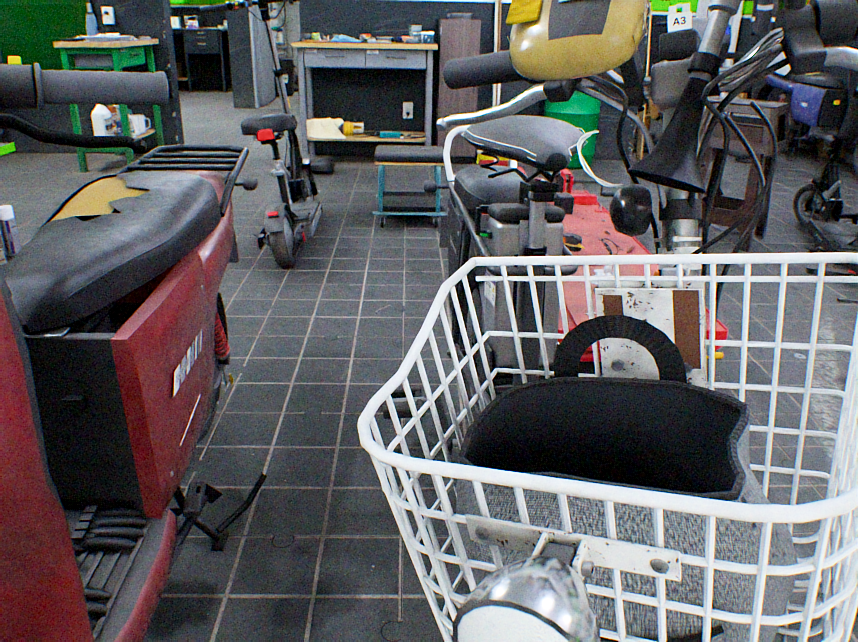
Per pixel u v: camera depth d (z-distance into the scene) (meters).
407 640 1.210
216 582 1.324
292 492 1.584
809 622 0.344
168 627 1.221
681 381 0.519
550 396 0.553
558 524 0.458
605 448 0.561
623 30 0.577
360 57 4.722
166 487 1.113
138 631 0.945
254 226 3.569
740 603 0.420
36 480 0.650
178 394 1.148
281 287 2.780
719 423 0.503
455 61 0.811
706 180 4.882
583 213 3.286
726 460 0.507
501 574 0.324
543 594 0.305
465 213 1.486
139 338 1.004
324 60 4.724
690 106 0.602
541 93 0.703
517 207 1.264
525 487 0.367
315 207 3.322
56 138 0.655
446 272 2.979
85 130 5.307
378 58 4.728
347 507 1.540
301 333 2.379
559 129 1.220
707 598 0.352
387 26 5.066
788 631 0.487
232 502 1.545
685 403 0.516
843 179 5.068
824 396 2.041
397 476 1.648
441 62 4.877
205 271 1.335
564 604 0.304
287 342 2.311
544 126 1.223
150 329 1.039
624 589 0.436
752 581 0.415
